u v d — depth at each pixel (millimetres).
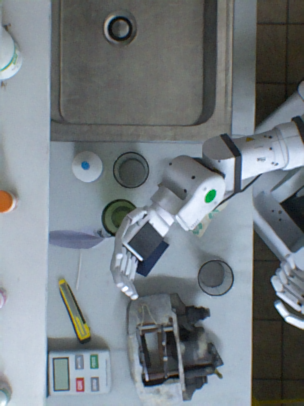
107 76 1690
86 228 1518
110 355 1504
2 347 1020
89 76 1690
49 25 1025
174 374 1490
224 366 1520
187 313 1448
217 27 1518
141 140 1516
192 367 1454
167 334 1520
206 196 1258
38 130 1020
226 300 1520
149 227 1265
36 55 1020
